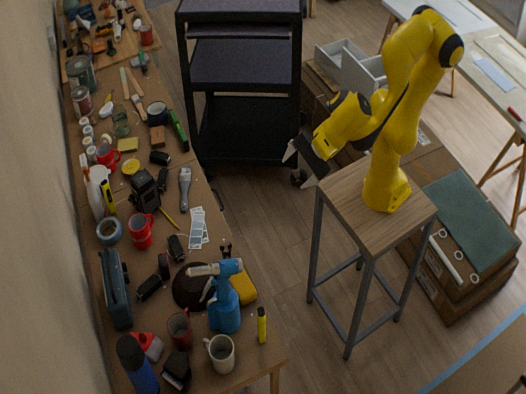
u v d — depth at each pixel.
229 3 2.207
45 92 1.740
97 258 1.646
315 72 3.192
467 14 2.913
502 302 2.325
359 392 2.083
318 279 2.326
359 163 1.910
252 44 2.677
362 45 3.933
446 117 3.317
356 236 1.688
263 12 2.134
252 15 2.149
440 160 2.664
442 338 2.226
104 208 1.727
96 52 2.540
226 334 1.458
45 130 1.520
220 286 1.323
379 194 1.711
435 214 1.756
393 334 2.262
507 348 2.147
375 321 2.315
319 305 2.258
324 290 2.443
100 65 2.473
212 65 2.550
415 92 1.437
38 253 0.946
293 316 2.354
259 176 2.964
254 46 2.662
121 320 1.419
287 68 2.511
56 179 1.519
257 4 2.190
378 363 2.169
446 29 1.270
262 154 2.799
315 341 2.262
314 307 2.382
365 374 2.138
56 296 1.006
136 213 1.649
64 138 2.097
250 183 2.929
